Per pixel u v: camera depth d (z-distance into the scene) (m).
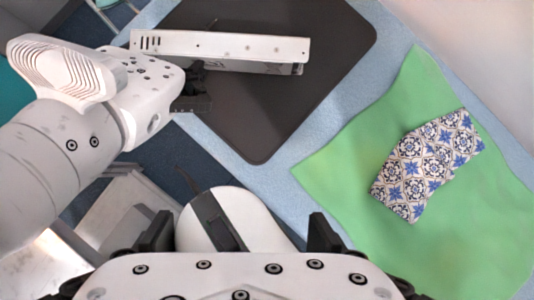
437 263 0.473
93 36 1.332
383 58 0.485
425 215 0.475
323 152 0.468
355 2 0.488
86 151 0.206
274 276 0.092
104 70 0.188
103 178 1.304
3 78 0.664
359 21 0.484
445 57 0.568
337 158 0.471
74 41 1.326
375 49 0.485
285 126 0.469
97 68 0.187
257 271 0.094
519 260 0.480
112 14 1.342
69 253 0.468
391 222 0.472
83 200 1.294
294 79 0.473
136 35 0.349
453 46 0.530
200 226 0.161
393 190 0.469
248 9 0.475
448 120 0.478
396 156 0.473
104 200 1.155
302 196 0.467
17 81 0.710
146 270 0.091
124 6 1.347
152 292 0.082
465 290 0.473
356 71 0.481
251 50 0.347
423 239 0.473
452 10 0.470
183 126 0.465
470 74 0.552
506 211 0.484
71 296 0.103
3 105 0.722
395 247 0.470
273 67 0.384
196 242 0.158
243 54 0.348
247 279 0.089
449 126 0.479
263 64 0.368
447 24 0.501
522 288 0.480
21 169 0.164
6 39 0.733
